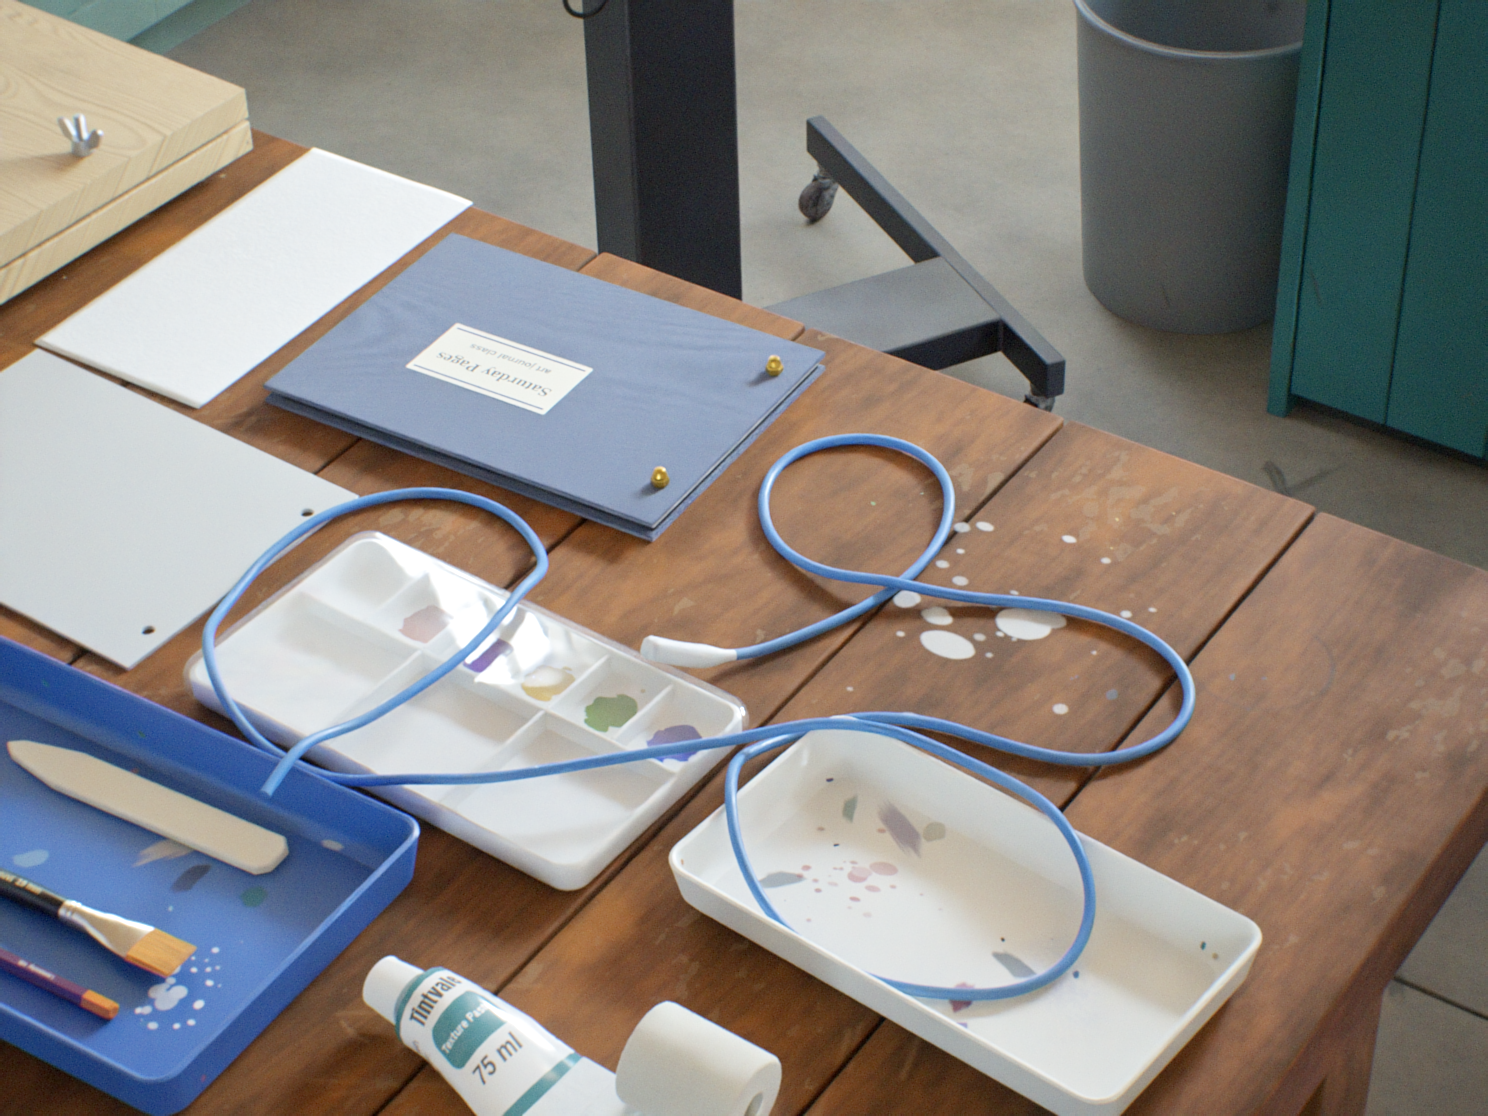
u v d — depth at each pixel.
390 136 3.321
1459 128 2.598
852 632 1.405
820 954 1.209
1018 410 1.537
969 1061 1.184
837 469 1.501
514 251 1.664
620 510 1.459
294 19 3.535
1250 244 2.922
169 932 1.254
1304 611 1.407
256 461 1.512
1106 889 1.256
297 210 1.700
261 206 1.704
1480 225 2.637
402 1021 1.186
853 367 1.570
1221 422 2.872
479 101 3.377
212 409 1.553
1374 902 1.258
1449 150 2.615
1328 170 2.698
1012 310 2.846
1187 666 1.388
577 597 1.427
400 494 1.486
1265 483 2.795
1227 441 2.848
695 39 2.526
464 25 3.515
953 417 1.533
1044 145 3.276
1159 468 1.496
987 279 3.073
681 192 2.607
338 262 1.656
